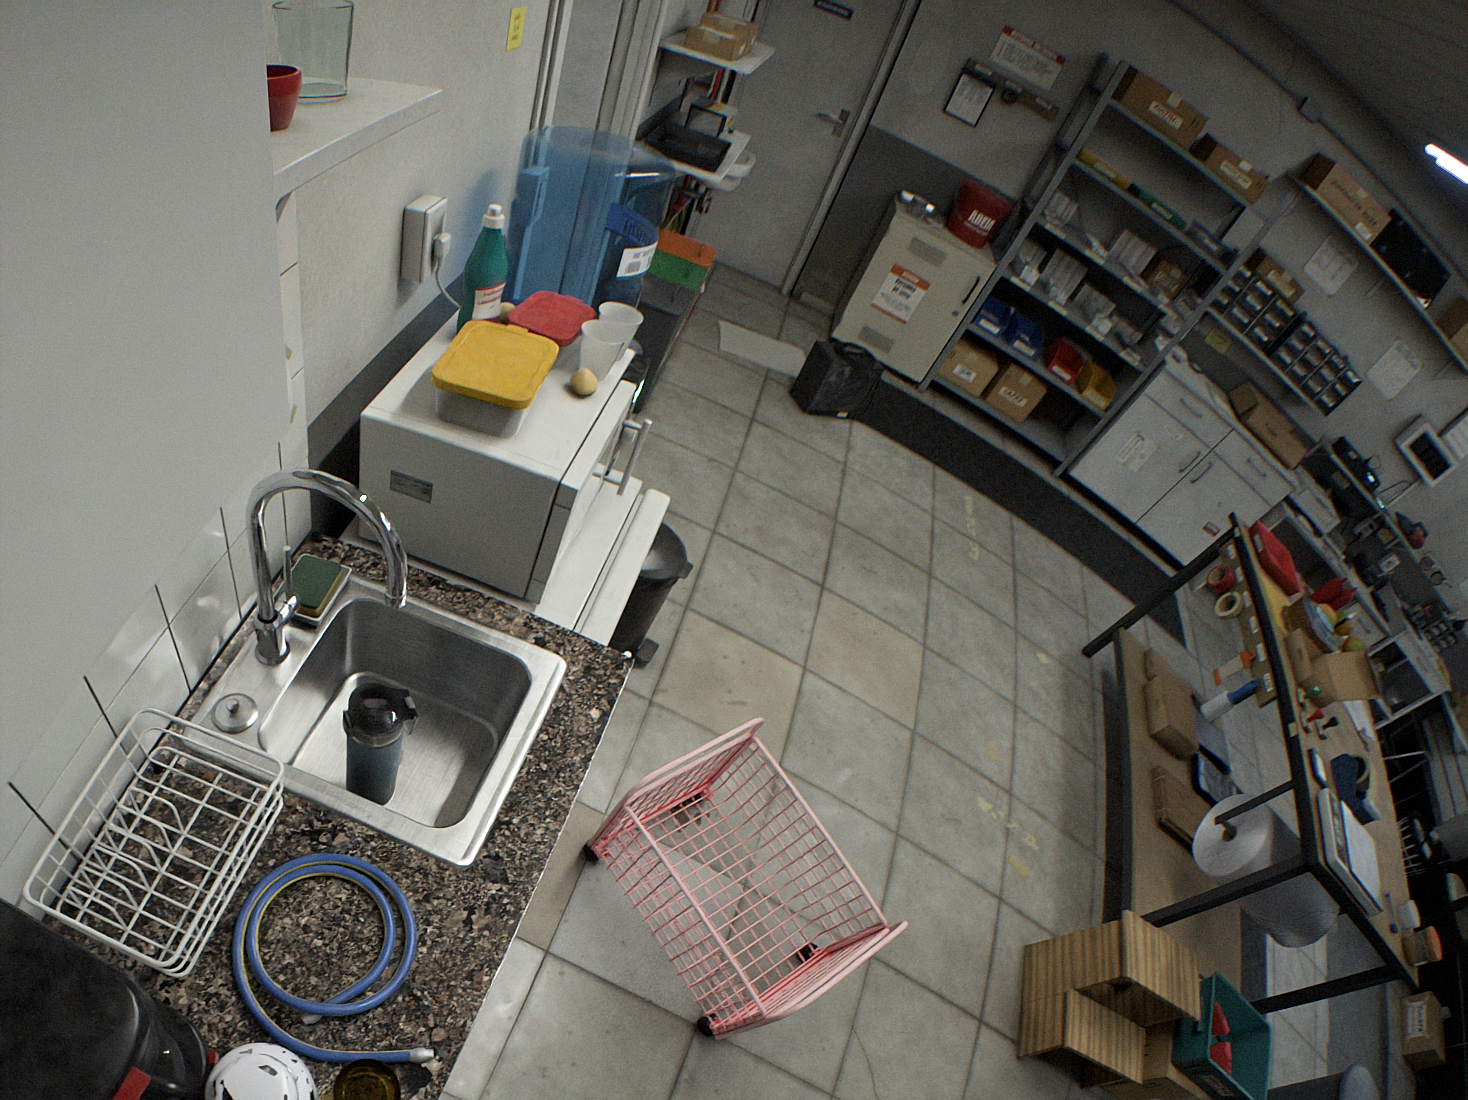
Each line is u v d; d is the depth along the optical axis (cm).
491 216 73.9
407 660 115.3
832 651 210.0
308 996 91.0
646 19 99.7
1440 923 165.9
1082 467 231.7
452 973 91.7
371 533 110.9
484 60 65.1
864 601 216.6
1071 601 224.6
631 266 90.2
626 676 103.1
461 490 94.8
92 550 26.9
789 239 249.1
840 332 254.0
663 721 201.2
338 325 82.4
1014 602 221.6
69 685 30.4
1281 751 212.8
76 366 20.3
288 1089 71.9
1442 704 157.4
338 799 97.3
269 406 32.2
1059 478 248.8
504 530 98.3
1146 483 213.2
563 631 105.1
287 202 57.2
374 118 37.8
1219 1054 140.6
